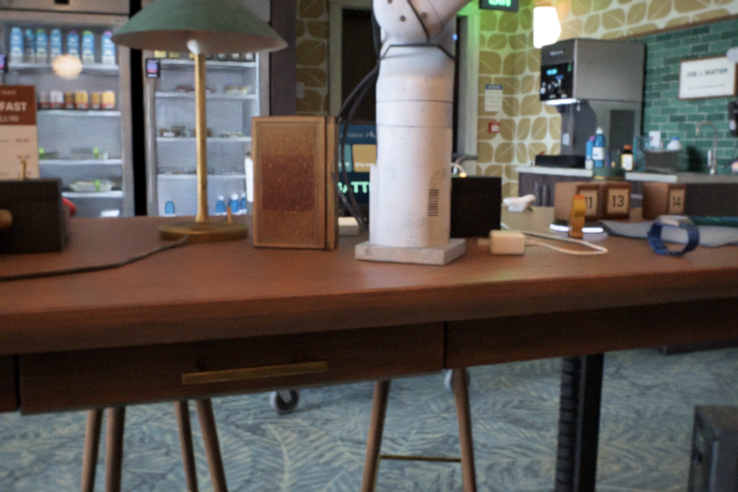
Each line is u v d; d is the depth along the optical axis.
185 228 1.023
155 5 0.972
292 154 0.944
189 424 1.643
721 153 3.988
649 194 1.413
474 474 1.640
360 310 0.697
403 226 0.854
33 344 0.610
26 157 0.999
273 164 0.950
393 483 2.225
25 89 0.987
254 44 1.137
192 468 1.674
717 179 3.567
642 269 0.822
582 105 4.650
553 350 0.899
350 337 0.802
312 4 5.413
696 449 1.569
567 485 1.485
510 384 3.170
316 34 5.455
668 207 1.385
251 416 2.769
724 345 3.742
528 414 2.812
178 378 0.744
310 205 0.949
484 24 5.906
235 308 0.655
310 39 5.445
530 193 4.763
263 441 2.534
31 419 2.697
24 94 0.987
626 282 0.798
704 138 4.101
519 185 4.884
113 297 0.646
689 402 2.945
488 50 5.950
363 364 0.812
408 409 2.860
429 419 2.756
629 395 3.031
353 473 2.292
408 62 0.878
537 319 0.884
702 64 4.068
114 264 0.797
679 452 2.454
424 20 0.807
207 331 0.658
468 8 5.818
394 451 2.462
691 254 0.943
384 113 0.852
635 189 3.793
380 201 0.873
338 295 0.686
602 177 1.581
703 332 0.979
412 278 0.754
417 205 0.849
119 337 0.632
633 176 3.770
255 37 1.121
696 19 4.125
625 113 4.506
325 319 0.692
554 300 0.775
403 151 0.842
